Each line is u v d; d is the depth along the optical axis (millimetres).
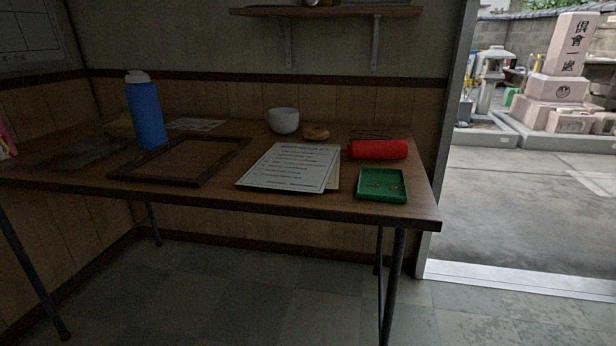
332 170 771
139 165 814
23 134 1090
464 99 3146
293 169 774
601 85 3269
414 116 1146
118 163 835
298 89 1183
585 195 2126
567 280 1395
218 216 1532
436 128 1151
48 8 1127
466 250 1589
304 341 1121
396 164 835
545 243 1643
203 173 743
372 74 1111
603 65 3444
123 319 1204
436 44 1033
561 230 1751
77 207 1319
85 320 1199
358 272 1442
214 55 1185
